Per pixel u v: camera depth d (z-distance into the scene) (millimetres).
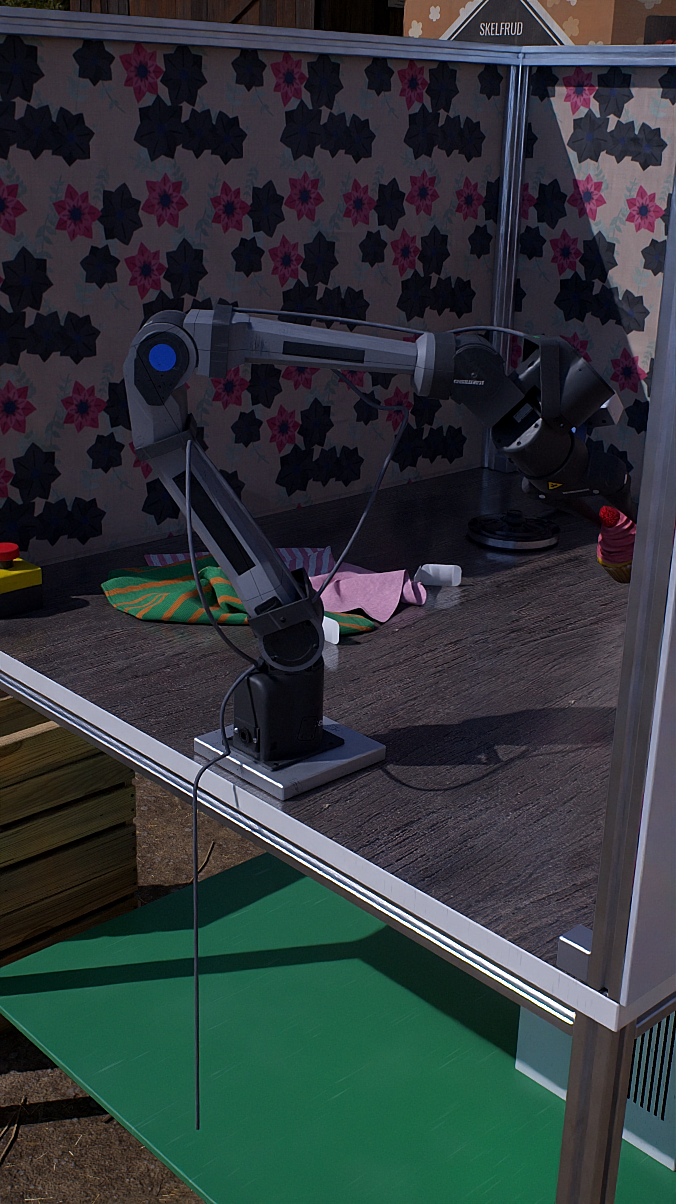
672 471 862
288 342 1195
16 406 1783
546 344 1197
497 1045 1870
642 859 948
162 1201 1890
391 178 2129
